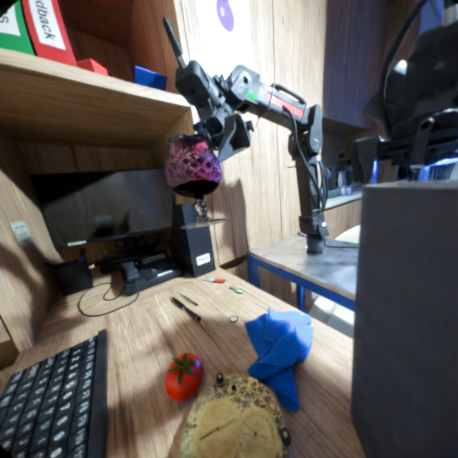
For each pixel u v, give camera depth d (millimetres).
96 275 741
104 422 239
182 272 649
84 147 827
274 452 190
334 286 428
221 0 563
